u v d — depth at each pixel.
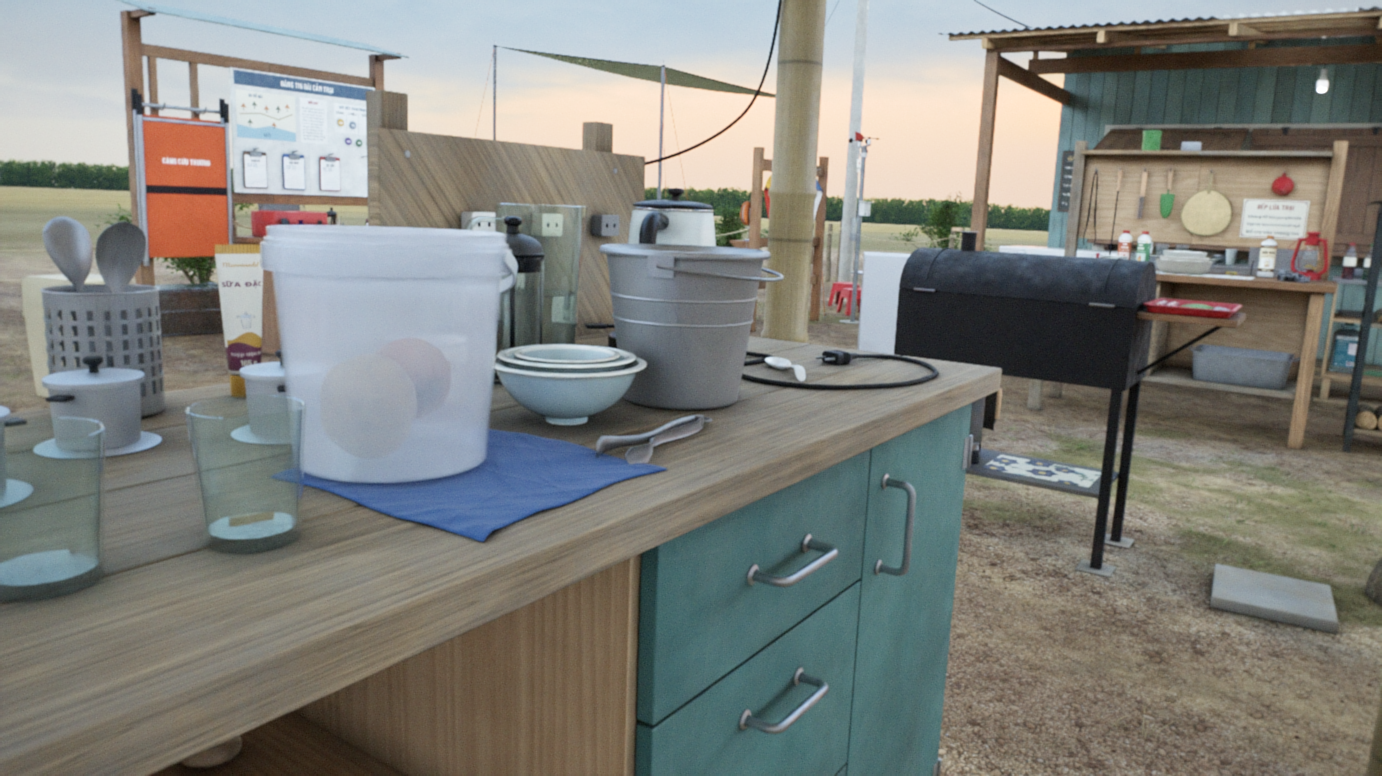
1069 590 2.809
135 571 0.556
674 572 0.814
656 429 0.910
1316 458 4.566
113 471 0.748
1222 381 4.978
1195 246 8.289
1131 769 1.892
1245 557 3.145
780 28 1.731
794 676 1.045
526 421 0.978
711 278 1.014
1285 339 5.169
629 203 1.700
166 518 0.648
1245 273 6.386
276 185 6.580
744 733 0.965
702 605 0.861
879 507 1.191
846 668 1.171
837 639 1.135
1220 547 3.236
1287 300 5.141
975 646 2.418
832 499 1.068
